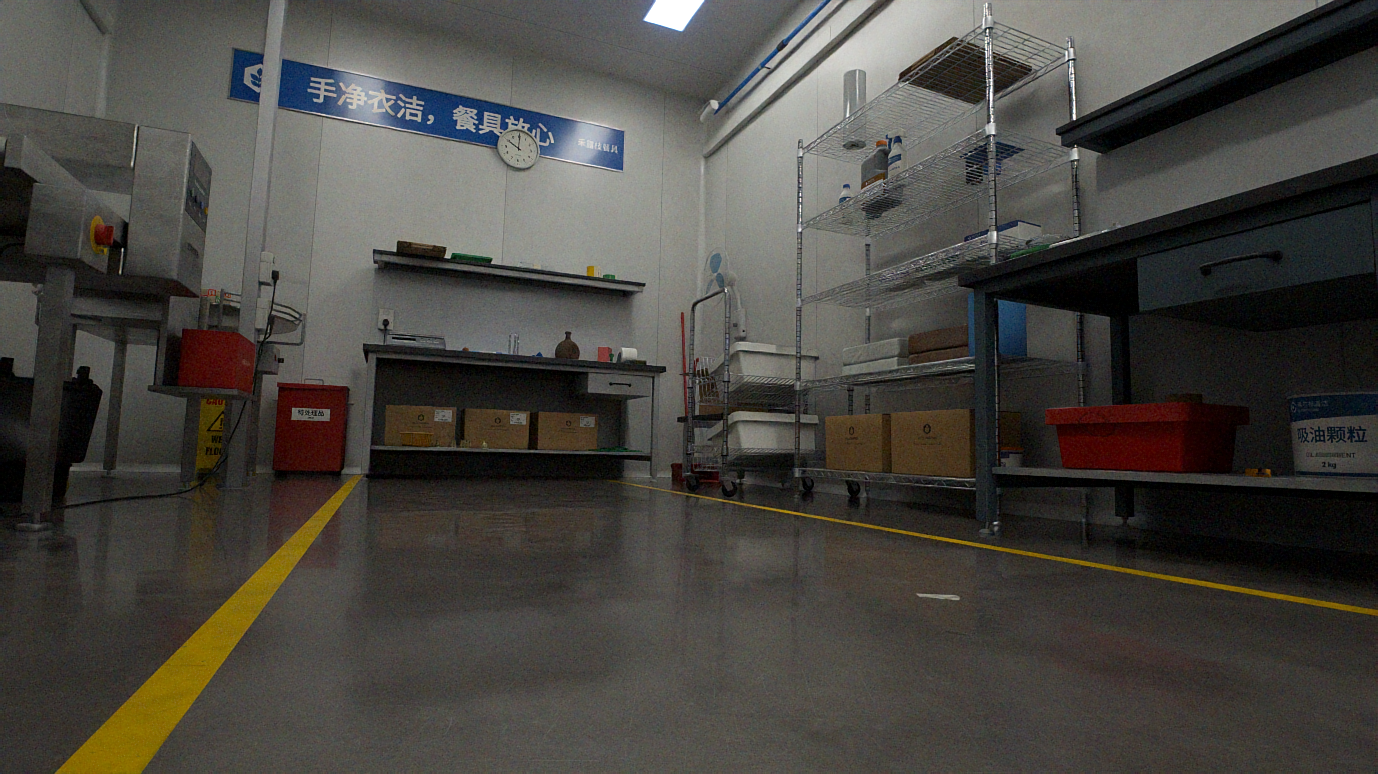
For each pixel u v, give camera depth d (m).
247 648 0.693
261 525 1.671
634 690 0.610
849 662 0.707
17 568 1.046
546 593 1.002
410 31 4.691
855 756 0.486
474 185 4.798
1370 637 0.835
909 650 0.755
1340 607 1.009
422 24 4.666
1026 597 1.053
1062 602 1.021
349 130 4.493
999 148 2.432
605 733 0.516
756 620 0.875
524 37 4.798
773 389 3.488
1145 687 0.643
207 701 0.550
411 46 4.689
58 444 2.085
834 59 3.937
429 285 4.549
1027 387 2.611
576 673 0.651
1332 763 0.481
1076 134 2.167
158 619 0.789
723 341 5.057
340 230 4.431
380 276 4.430
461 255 4.440
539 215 4.972
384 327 4.368
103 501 2.122
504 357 4.034
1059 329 2.497
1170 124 2.071
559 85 5.101
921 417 2.622
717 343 5.149
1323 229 1.223
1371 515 1.653
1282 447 1.837
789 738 0.515
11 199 1.463
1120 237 1.550
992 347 1.944
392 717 0.533
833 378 2.992
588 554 1.376
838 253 3.796
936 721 0.553
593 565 1.250
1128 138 2.194
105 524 1.591
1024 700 0.605
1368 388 1.336
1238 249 1.352
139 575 1.031
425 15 4.566
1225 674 0.685
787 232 4.310
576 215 5.085
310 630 0.768
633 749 0.489
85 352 3.843
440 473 4.560
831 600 1.004
